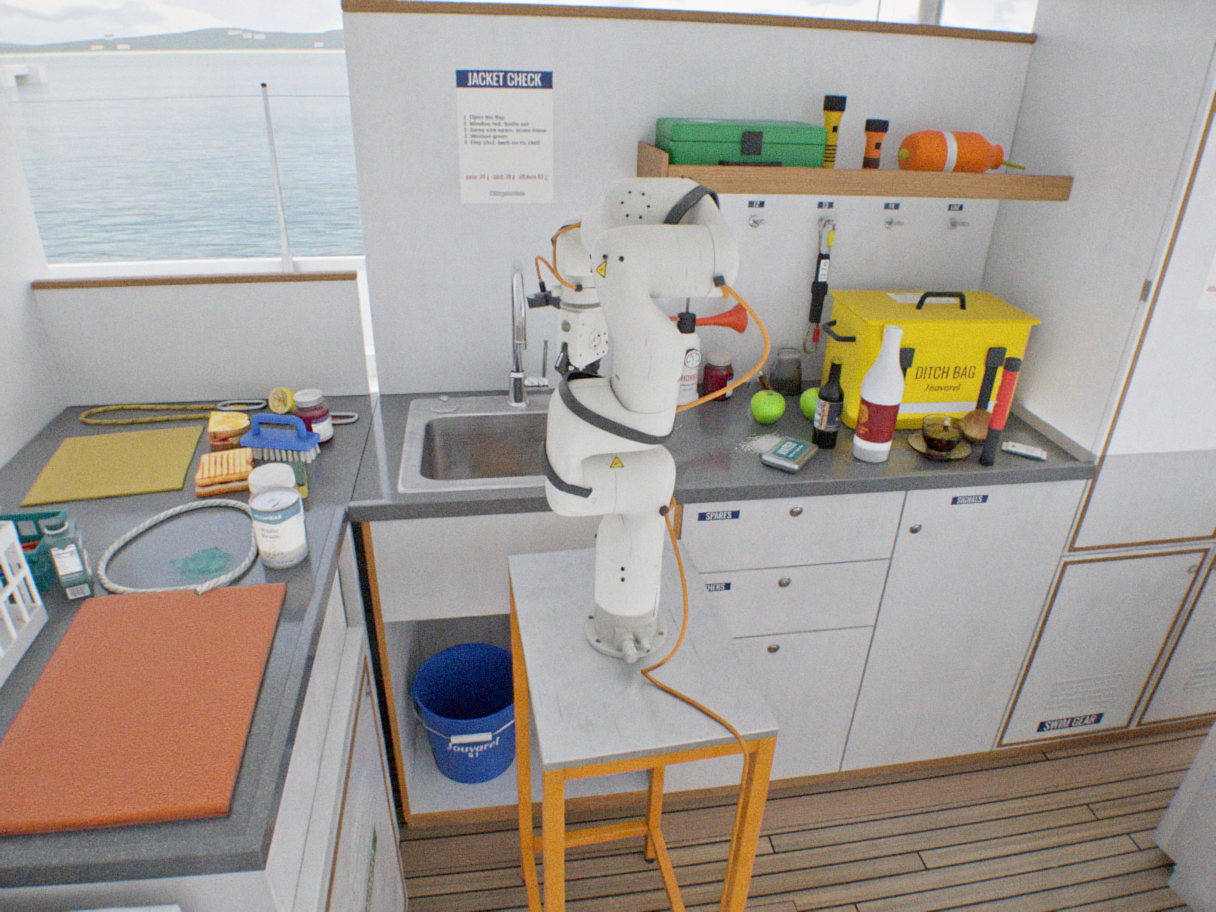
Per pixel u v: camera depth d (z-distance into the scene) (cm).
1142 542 176.3
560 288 133.6
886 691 185.1
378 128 161.1
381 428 171.3
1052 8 166.4
